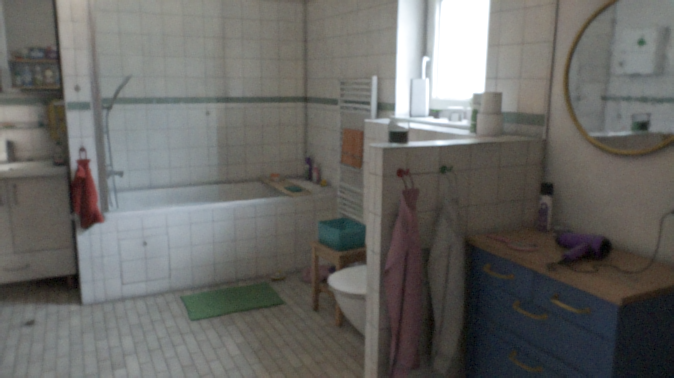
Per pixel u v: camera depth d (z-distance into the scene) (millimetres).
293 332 3107
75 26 3157
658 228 1921
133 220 3494
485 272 2151
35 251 3541
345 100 4000
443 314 2163
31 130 3801
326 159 4380
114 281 3509
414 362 2156
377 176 2041
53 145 3878
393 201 2054
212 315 3298
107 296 3506
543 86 2328
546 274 1849
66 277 3934
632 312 1657
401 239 2002
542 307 1897
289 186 4297
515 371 2054
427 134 2784
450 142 2174
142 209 3550
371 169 2078
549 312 1871
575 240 1986
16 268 3472
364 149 3397
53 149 3884
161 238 3593
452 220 2090
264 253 3939
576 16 2158
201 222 3693
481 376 2235
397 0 3282
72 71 3191
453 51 3186
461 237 2108
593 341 1716
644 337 1708
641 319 1684
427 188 2113
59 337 3023
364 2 3639
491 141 2215
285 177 4710
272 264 3983
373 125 3272
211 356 2830
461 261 2118
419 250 2026
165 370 2690
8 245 3465
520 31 2420
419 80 3200
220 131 4389
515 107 2483
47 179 3497
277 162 4653
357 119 3855
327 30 4180
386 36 3425
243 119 4455
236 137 4456
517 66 2452
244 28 4327
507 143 2253
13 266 3499
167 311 3373
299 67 4588
